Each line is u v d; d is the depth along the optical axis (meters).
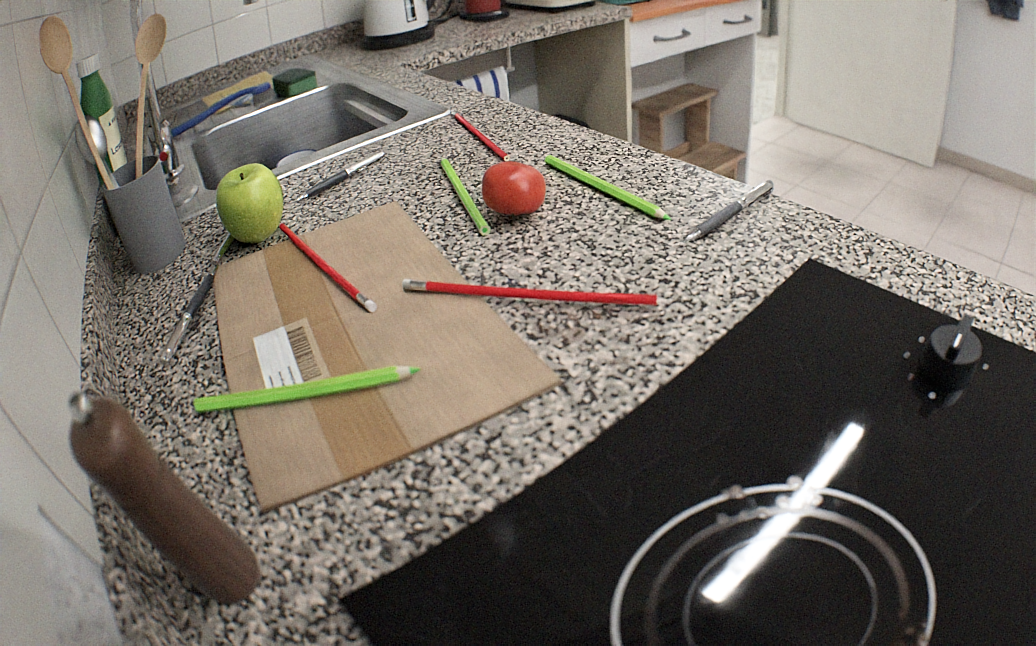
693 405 0.318
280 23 1.163
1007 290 0.392
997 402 0.285
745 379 0.334
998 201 2.301
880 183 2.495
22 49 0.241
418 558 0.220
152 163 0.453
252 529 0.218
